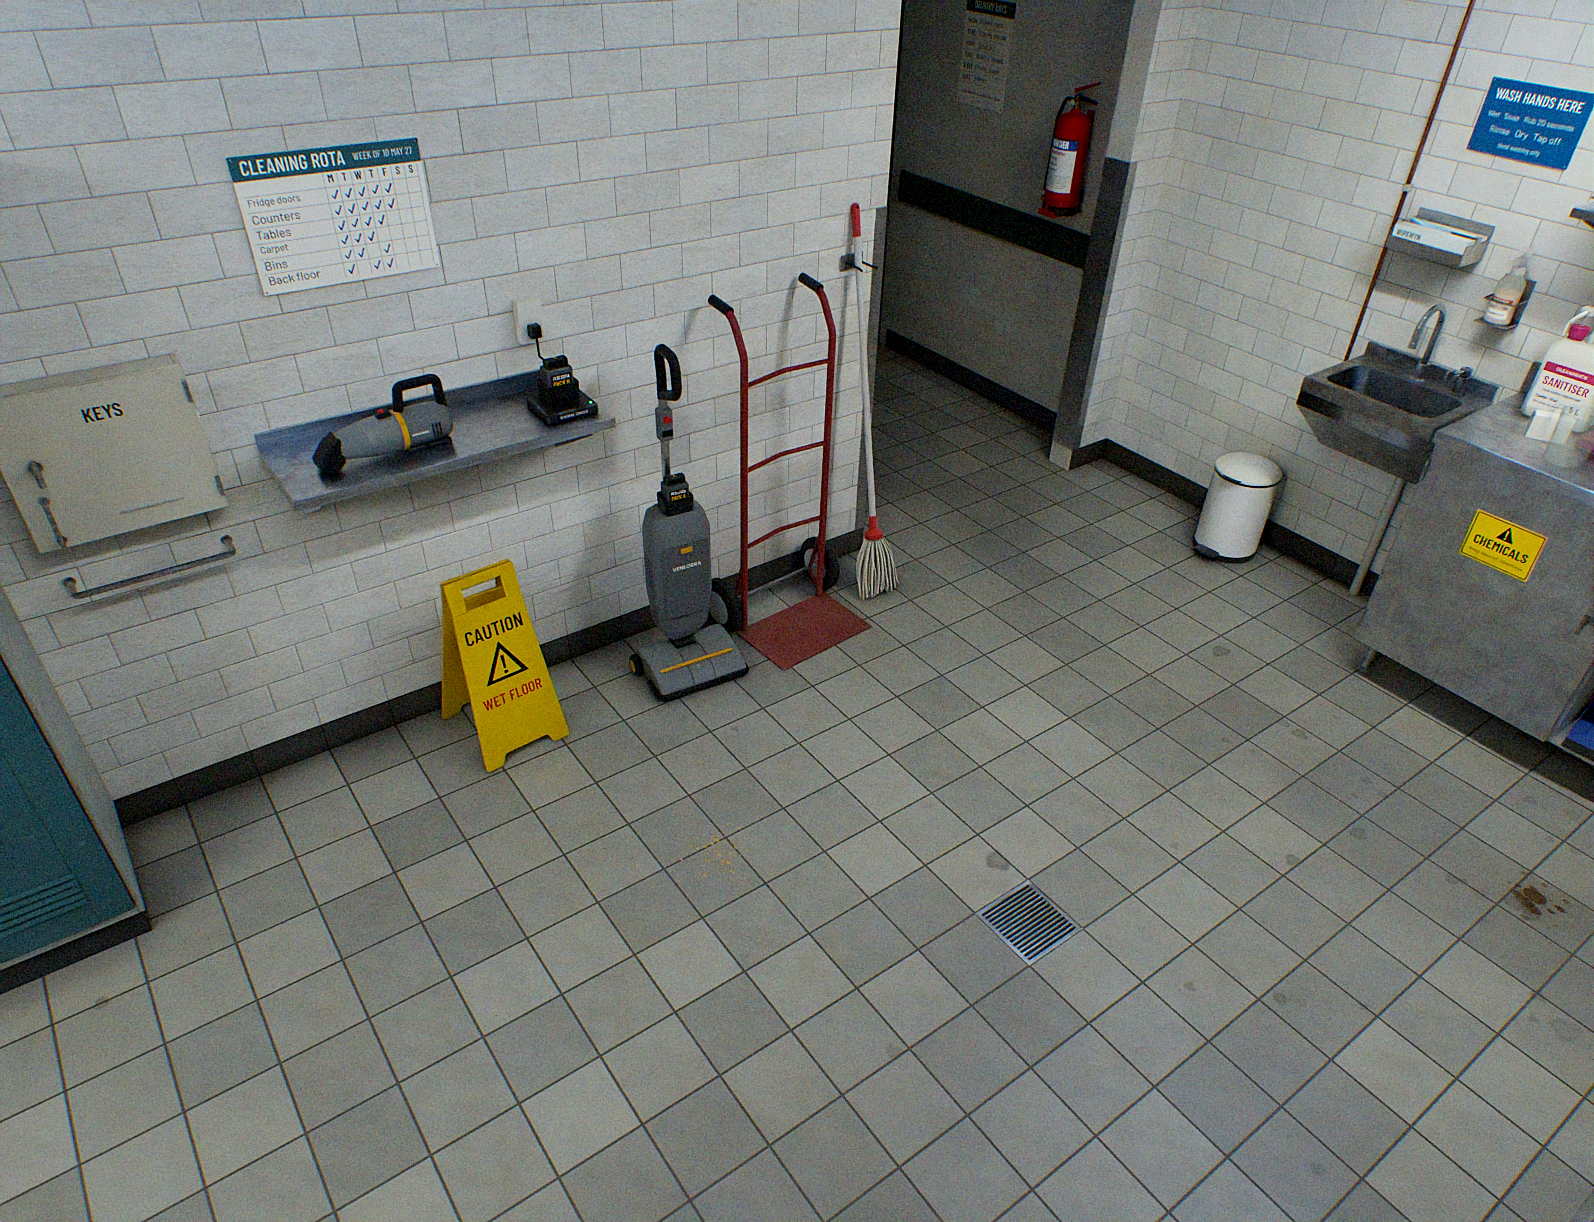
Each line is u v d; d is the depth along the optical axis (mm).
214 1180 2190
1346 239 3707
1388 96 3448
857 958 2685
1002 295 5094
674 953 2676
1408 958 2747
